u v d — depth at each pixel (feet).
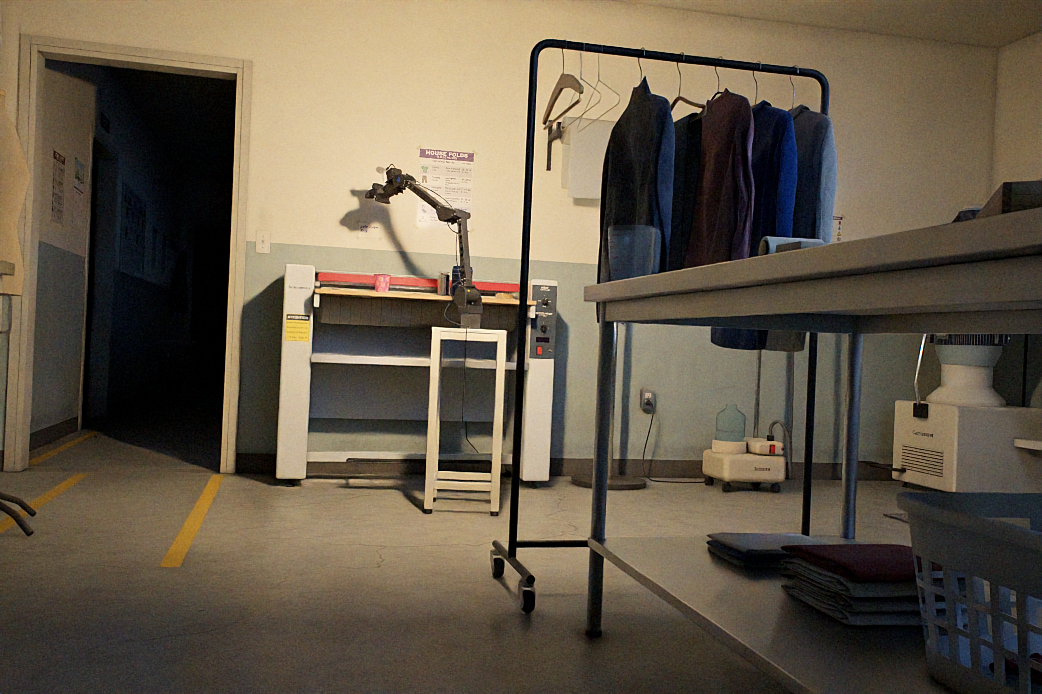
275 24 16.464
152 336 32.978
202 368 44.036
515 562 8.982
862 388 19.138
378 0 16.861
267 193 16.458
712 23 18.317
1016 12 17.745
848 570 5.772
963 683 4.541
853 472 8.450
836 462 19.021
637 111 9.318
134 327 29.205
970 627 4.461
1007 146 19.373
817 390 18.911
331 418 16.743
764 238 5.488
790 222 9.020
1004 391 19.137
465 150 17.243
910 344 19.375
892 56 19.208
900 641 5.435
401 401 16.750
